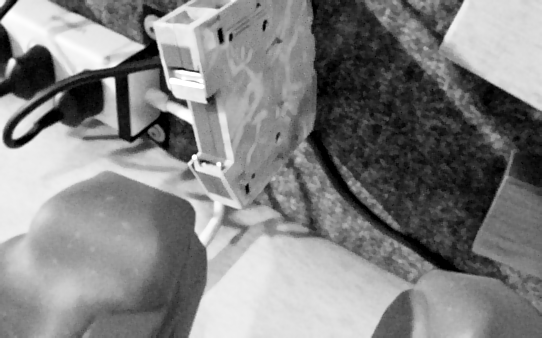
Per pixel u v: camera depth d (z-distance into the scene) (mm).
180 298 54
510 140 244
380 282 339
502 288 62
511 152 247
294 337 300
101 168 369
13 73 314
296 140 269
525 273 285
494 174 259
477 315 55
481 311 55
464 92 242
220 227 349
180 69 193
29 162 361
